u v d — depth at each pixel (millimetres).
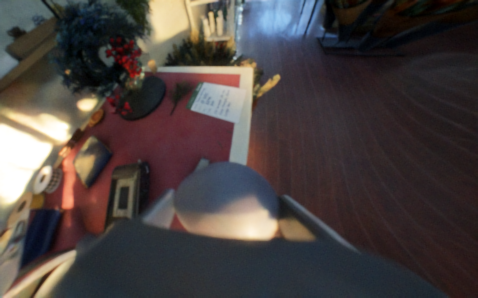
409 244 390
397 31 639
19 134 267
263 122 905
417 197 435
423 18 553
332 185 538
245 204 61
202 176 84
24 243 125
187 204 74
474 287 358
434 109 576
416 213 418
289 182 631
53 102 339
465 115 544
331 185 539
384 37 709
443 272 368
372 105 678
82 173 259
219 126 259
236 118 258
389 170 488
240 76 327
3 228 240
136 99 372
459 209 415
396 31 640
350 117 697
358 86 789
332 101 809
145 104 351
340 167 569
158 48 777
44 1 189
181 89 362
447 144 500
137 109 349
